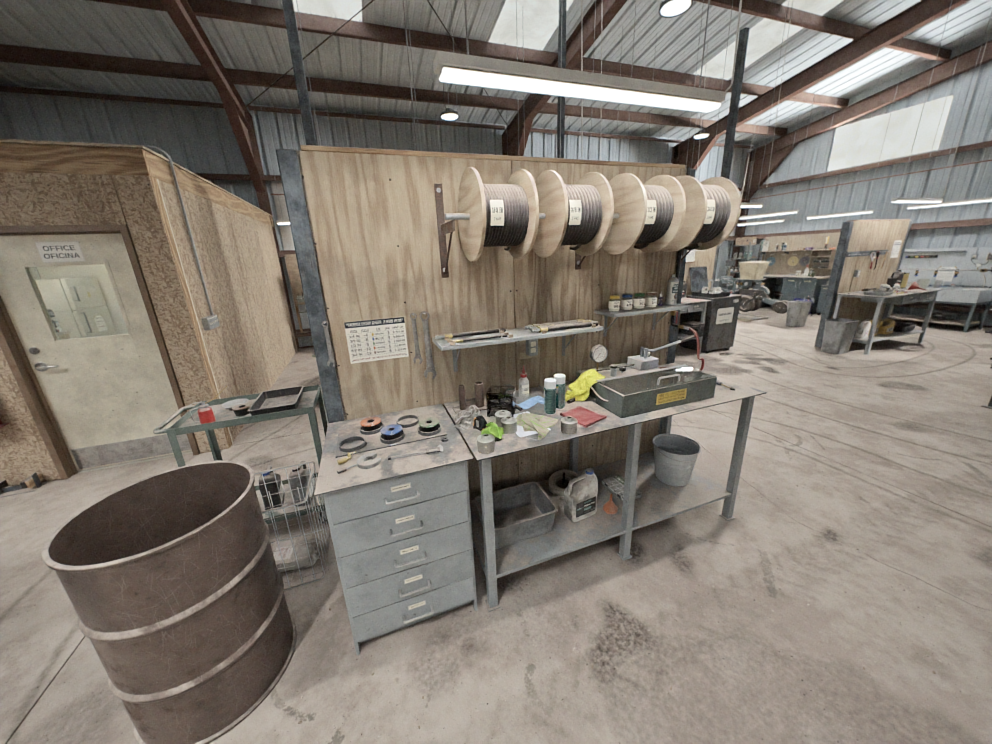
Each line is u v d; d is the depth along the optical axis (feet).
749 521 7.471
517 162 6.127
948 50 21.813
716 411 12.528
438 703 4.645
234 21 15.128
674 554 6.747
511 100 22.420
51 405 9.884
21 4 13.442
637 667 4.946
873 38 18.576
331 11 15.107
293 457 10.758
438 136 24.213
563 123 15.512
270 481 7.598
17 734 4.521
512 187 5.172
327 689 4.852
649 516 6.835
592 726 4.352
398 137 23.402
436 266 6.118
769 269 32.749
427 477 4.818
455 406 6.631
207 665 4.175
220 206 13.761
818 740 4.141
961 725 4.214
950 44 21.354
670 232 6.122
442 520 5.083
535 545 6.273
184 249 10.412
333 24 15.374
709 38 18.975
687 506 7.055
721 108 26.173
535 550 6.167
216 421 6.916
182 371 10.478
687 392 6.225
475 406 6.045
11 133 17.722
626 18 16.976
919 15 17.038
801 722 4.303
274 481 7.656
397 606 5.207
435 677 4.935
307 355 22.815
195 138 20.041
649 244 6.598
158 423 10.857
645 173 7.025
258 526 4.754
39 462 9.893
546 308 7.056
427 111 22.932
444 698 4.695
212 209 12.930
